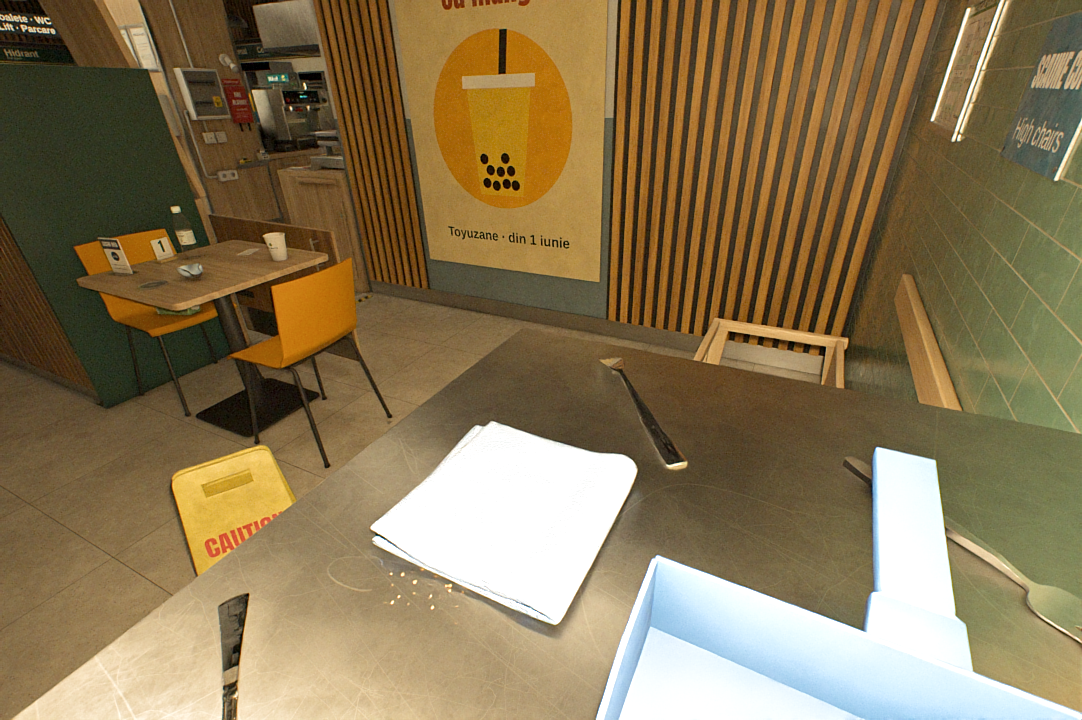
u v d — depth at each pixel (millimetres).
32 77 2139
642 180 2671
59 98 2222
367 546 357
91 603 1596
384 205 3589
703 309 2824
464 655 286
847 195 2300
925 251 1322
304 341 1972
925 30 1951
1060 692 263
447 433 473
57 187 2269
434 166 3247
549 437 463
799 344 2667
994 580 321
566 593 305
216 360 3005
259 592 327
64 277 2348
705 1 2219
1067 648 283
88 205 2374
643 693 262
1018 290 729
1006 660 278
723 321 1563
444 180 3258
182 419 2494
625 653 230
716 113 2396
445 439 465
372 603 317
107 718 264
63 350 2517
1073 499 380
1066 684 267
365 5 2973
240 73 4551
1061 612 299
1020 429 456
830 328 2578
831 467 417
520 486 391
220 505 1233
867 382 1710
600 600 314
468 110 2969
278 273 2139
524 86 2756
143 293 1927
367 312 3665
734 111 2359
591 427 475
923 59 1999
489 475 403
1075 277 591
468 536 348
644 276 2917
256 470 1262
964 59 1391
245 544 362
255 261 2272
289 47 3400
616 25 2435
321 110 5891
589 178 2810
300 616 311
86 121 2312
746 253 2606
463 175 3177
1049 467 411
